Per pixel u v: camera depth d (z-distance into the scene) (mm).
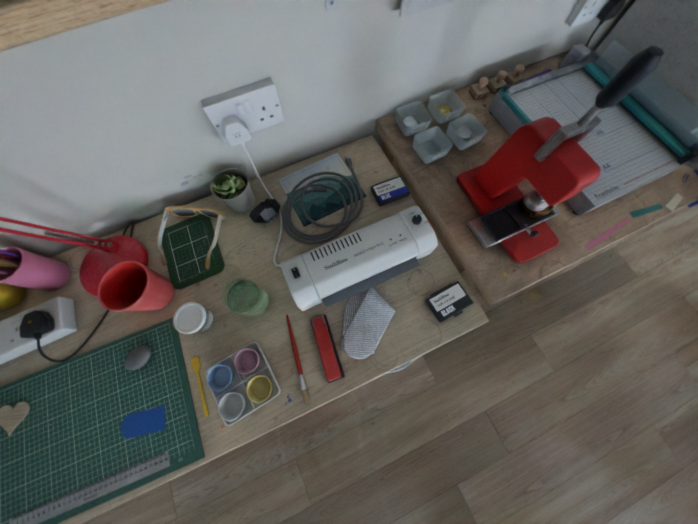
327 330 533
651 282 1337
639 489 1053
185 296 594
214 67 441
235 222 654
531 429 1132
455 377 1206
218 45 417
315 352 551
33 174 464
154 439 499
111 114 436
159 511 1055
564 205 611
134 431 504
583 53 668
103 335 568
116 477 479
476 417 1151
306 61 498
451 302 564
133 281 566
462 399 1175
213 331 568
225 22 395
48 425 509
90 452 493
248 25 410
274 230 645
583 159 412
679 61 666
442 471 1088
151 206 646
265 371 537
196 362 545
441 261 612
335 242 548
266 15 409
